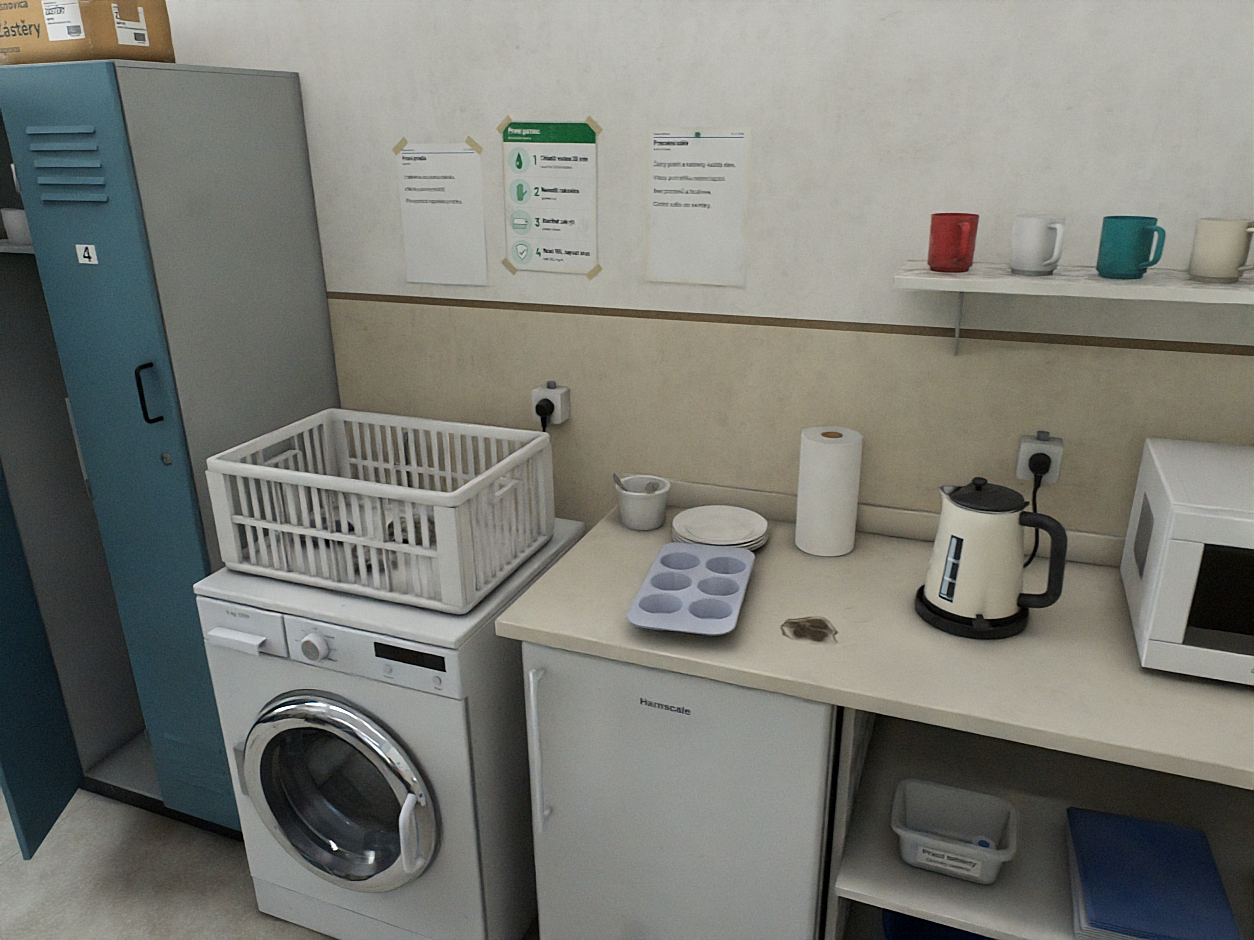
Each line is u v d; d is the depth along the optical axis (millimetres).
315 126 2083
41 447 2225
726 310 1868
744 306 1852
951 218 1509
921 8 1565
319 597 1752
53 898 2174
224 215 1904
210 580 1826
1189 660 1361
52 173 1755
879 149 1662
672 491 2032
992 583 1479
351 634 1687
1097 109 1519
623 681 1557
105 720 2488
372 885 1841
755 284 1828
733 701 1487
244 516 1796
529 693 1645
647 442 2036
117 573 2086
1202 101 1464
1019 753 1870
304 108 2078
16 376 2146
